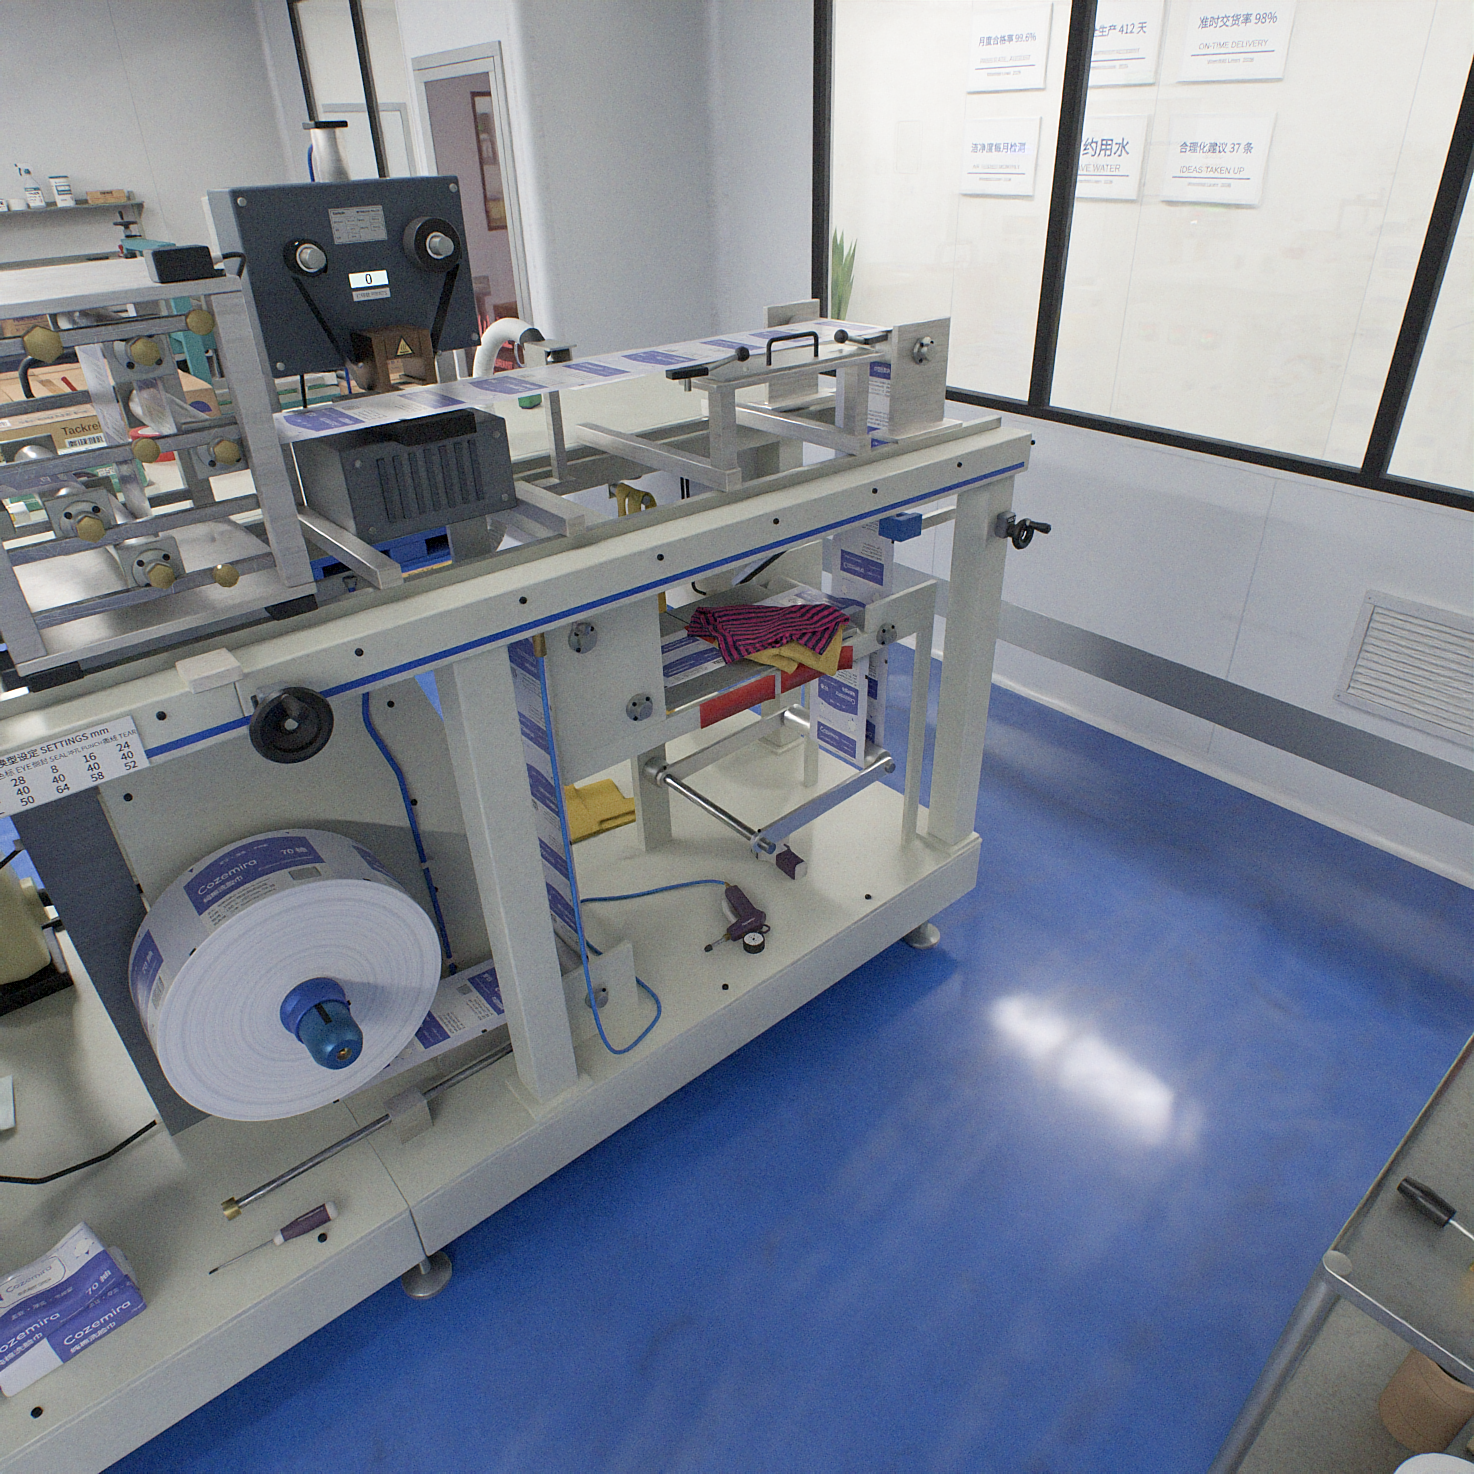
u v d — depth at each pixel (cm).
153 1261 149.5
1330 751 278.9
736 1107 206.4
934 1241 179.8
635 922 214.6
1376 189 407.6
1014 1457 148.9
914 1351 163.1
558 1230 183.3
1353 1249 91.9
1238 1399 154.6
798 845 236.6
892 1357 162.4
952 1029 223.0
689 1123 203.2
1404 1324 83.9
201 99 641.3
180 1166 164.0
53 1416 130.1
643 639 157.8
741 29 346.5
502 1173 169.5
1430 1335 84.7
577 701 153.9
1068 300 532.4
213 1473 148.5
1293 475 260.0
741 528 148.1
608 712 158.9
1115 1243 178.3
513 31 314.8
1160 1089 207.2
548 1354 163.9
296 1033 145.2
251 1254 150.5
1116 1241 178.6
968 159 544.4
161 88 624.9
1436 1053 212.6
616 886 225.1
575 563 133.2
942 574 367.6
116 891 147.0
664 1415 155.4
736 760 269.5
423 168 389.7
